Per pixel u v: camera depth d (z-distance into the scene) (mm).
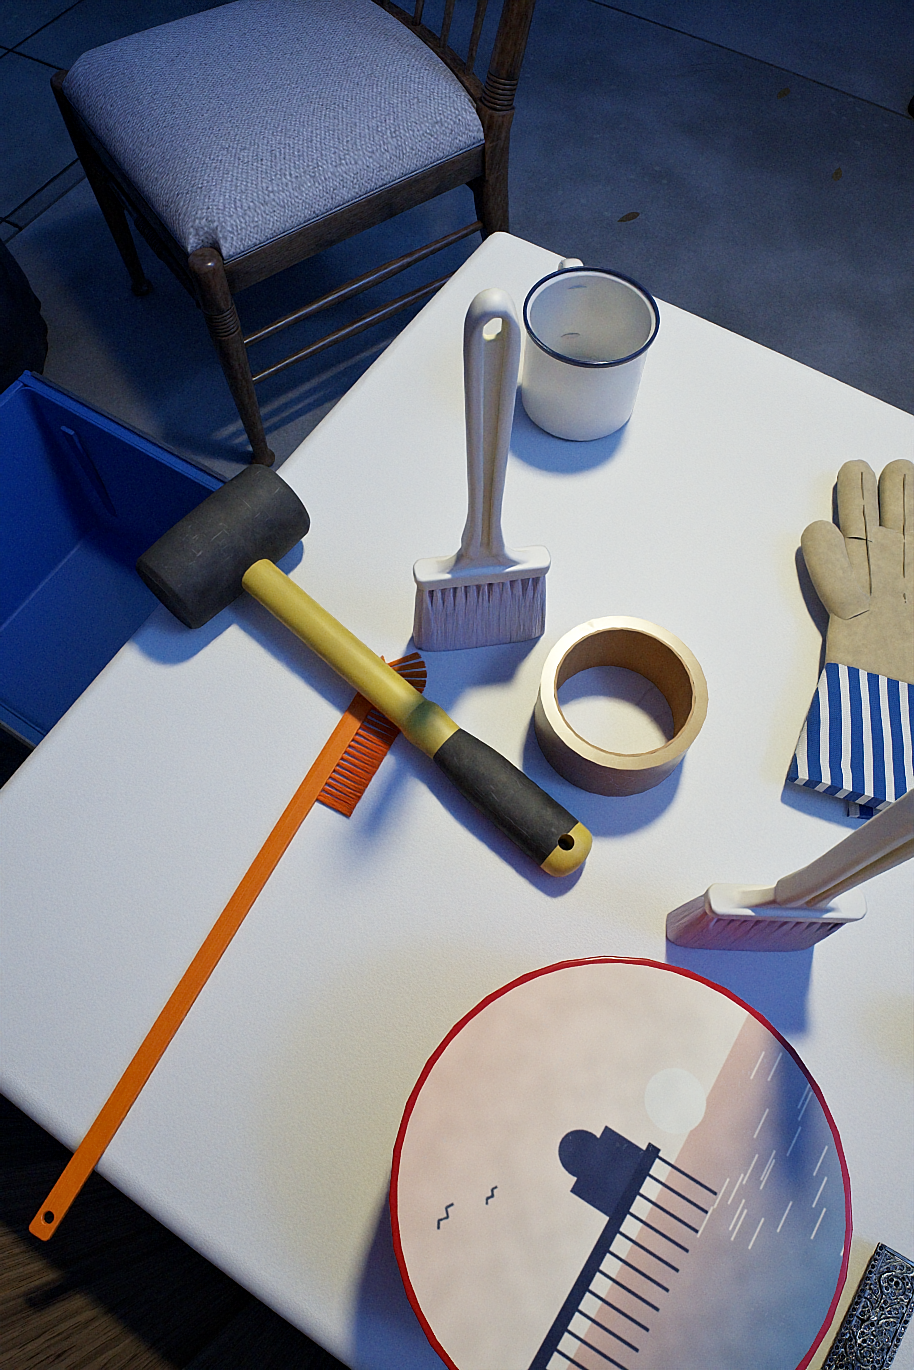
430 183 1277
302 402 1597
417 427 641
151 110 1203
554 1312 342
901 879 509
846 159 1883
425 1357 414
